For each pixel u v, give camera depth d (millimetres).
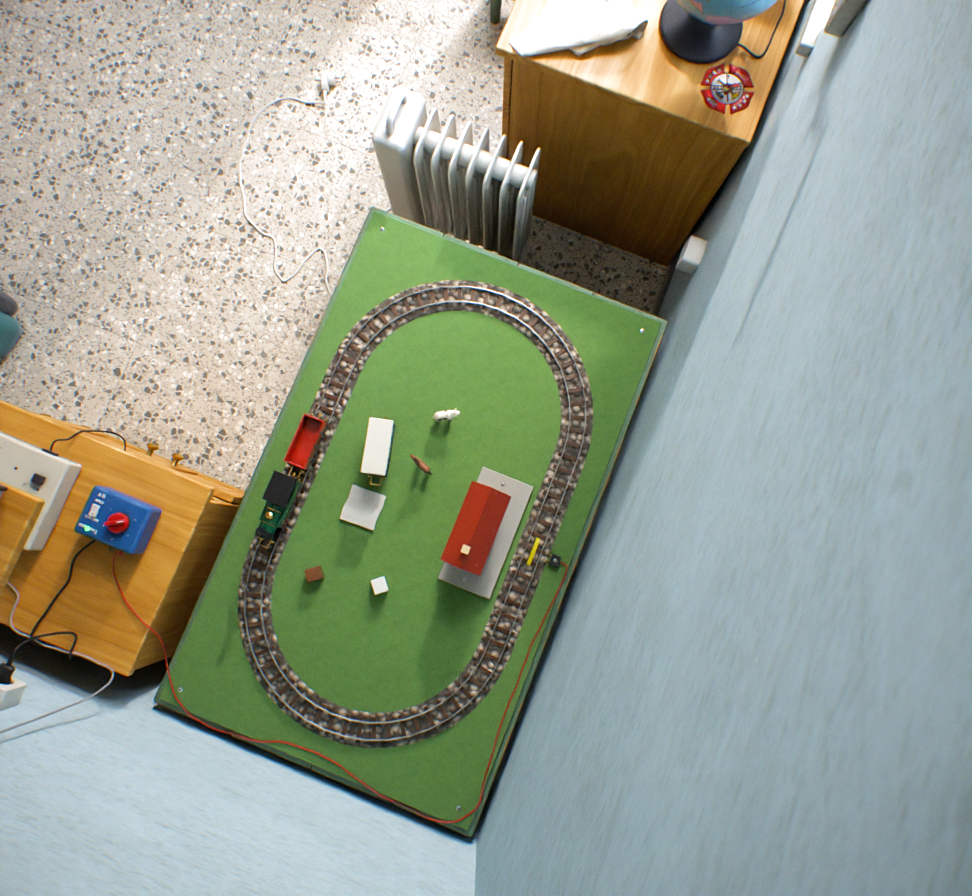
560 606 1771
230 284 2267
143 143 2324
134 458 1577
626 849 671
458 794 1577
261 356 2239
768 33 1571
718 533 770
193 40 2367
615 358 1696
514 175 1699
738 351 999
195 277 2270
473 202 1850
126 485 1570
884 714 377
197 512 1563
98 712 1496
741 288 1142
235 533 1645
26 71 2353
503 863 1217
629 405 1682
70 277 2269
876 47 909
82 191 2304
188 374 2232
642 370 1692
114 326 2250
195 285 2267
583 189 2022
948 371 446
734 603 646
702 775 570
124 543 1493
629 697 860
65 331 2248
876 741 375
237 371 2233
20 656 1614
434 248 1728
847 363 607
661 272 2274
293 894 1141
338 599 1627
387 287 1716
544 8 1570
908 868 319
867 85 881
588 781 893
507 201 1778
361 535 1645
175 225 2290
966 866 289
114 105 2340
